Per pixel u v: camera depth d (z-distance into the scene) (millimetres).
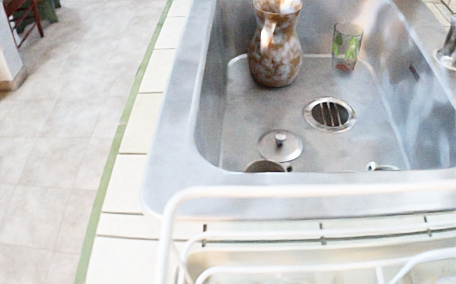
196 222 356
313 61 852
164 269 187
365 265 296
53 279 1154
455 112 494
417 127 611
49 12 2482
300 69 828
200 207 365
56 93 1922
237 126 693
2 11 1722
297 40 740
